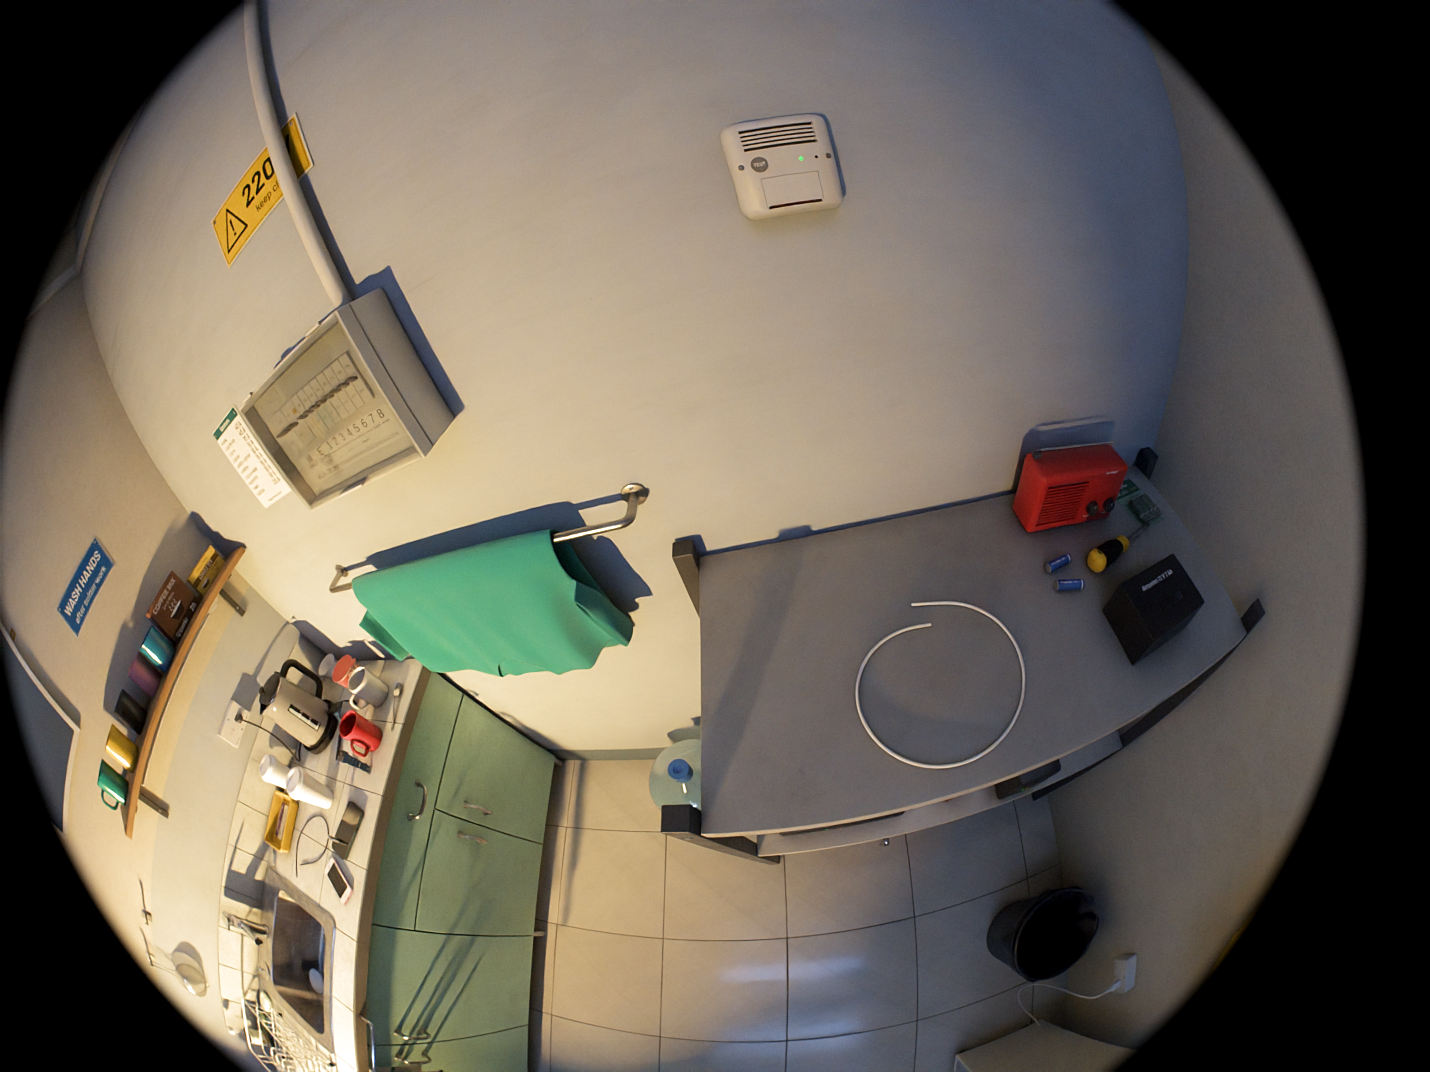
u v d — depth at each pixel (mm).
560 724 1264
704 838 403
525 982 813
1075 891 476
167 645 451
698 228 362
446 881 780
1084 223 262
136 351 297
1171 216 173
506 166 303
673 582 743
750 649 539
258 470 559
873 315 414
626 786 1435
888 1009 598
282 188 227
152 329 288
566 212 347
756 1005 740
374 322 369
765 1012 714
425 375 459
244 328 368
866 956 772
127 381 330
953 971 614
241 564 781
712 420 524
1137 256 255
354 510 637
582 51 216
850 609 533
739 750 448
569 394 500
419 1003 454
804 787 395
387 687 937
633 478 589
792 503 614
